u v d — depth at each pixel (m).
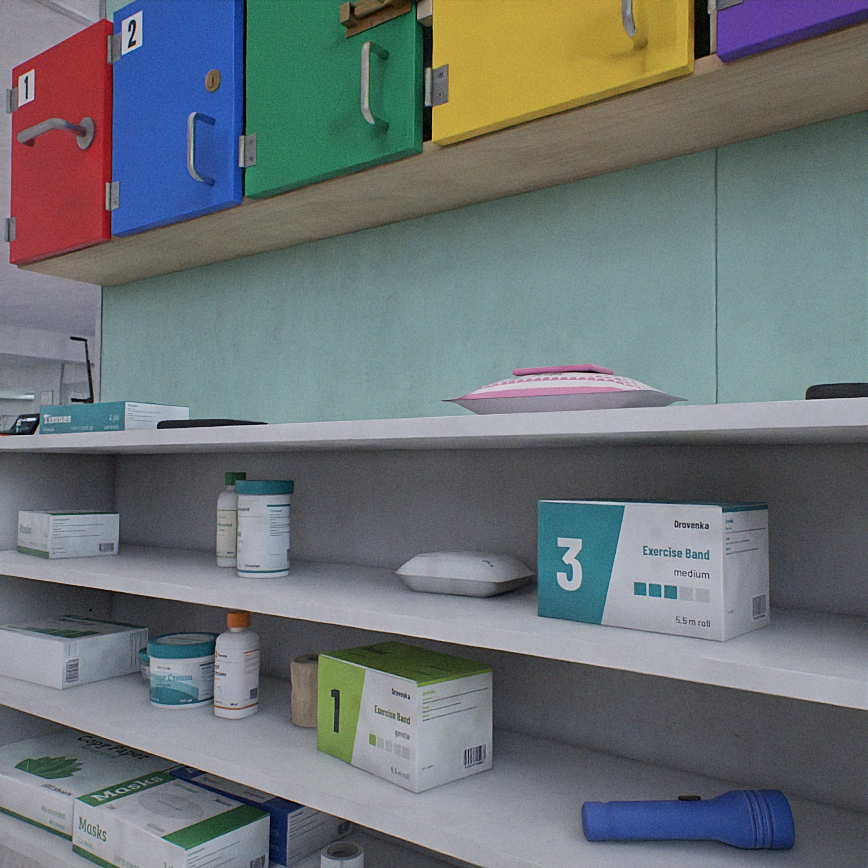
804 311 0.836
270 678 1.239
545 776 0.847
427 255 1.127
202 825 0.994
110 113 1.283
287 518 1.031
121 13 1.250
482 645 0.699
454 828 0.722
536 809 0.764
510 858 0.675
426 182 1.002
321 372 1.240
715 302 0.891
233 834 0.986
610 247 0.965
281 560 1.020
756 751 0.829
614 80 0.764
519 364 1.033
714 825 0.685
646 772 0.862
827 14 0.658
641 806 0.697
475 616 0.745
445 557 0.883
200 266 1.419
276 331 1.303
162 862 0.958
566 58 0.795
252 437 0.874
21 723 1.377
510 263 1.047
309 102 1.004
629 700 0.910
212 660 1.104
